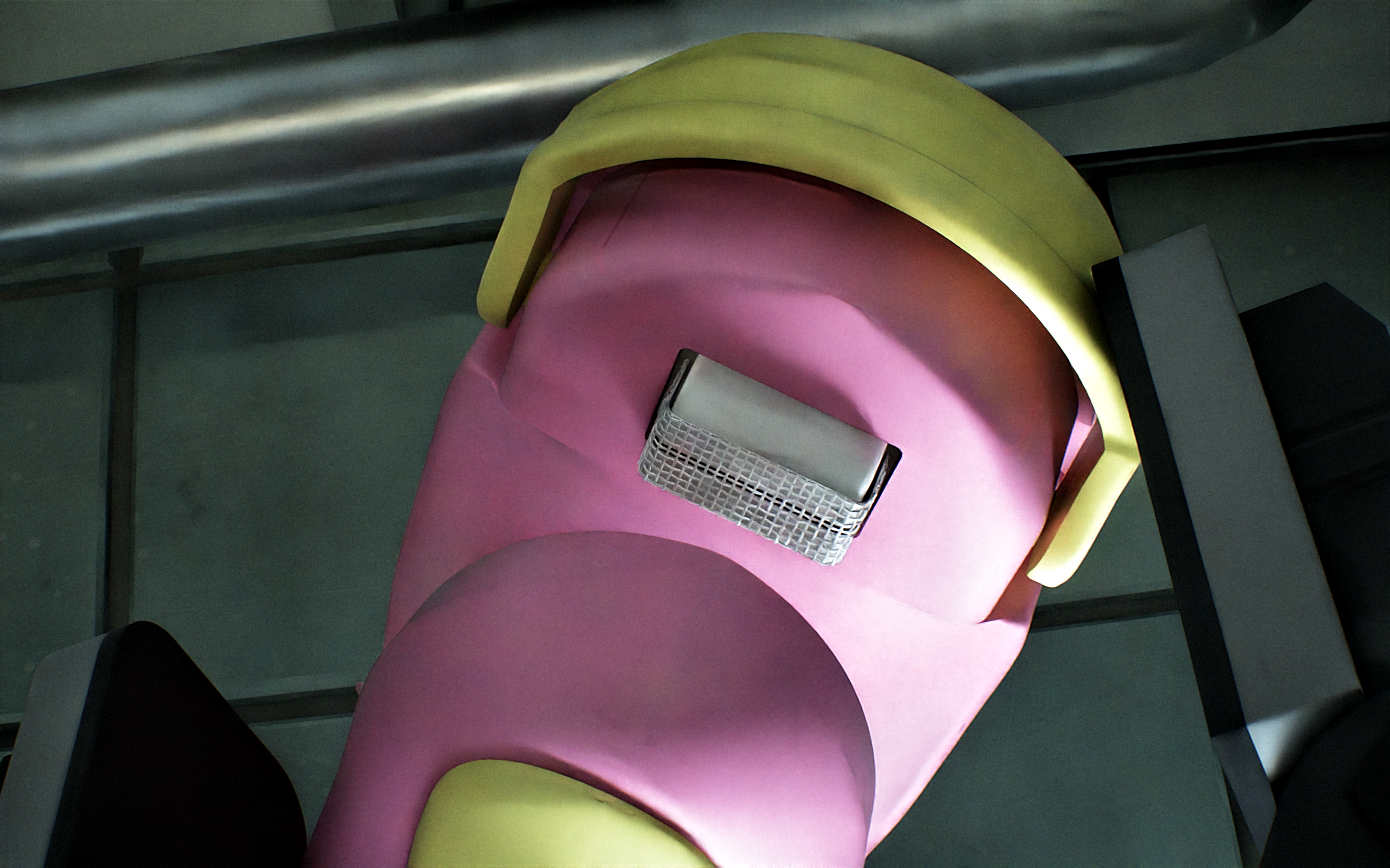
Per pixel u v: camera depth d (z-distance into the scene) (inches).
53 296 18.95
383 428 18.08
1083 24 8.63
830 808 4.31
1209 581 3.82
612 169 5.15
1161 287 4.46
